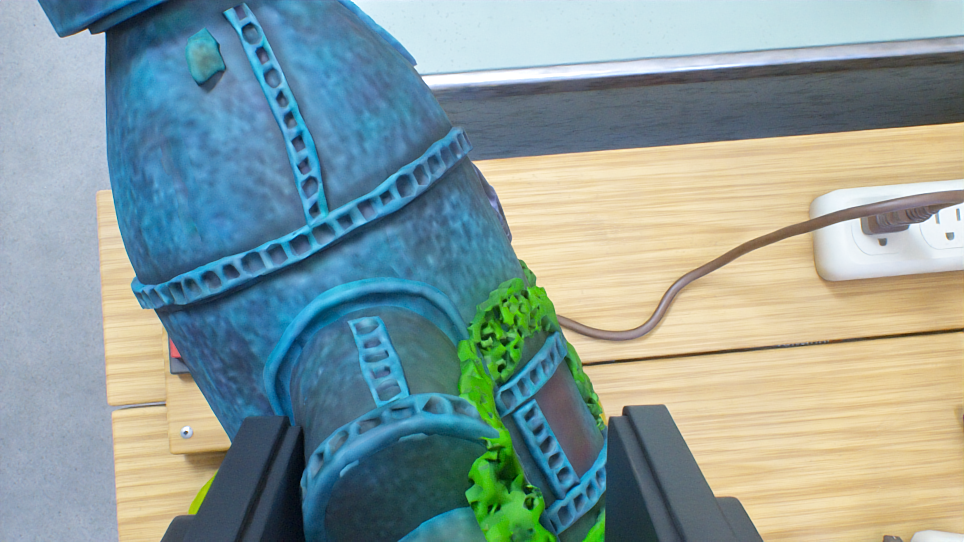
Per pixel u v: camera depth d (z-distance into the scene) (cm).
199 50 11.3
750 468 51.4
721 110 70.2
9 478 120.7
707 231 52.5
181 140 11.5
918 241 49.7
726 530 8.5
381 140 11.9
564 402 13.7
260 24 11.7
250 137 11.4
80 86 125.4
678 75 52.4
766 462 51.5
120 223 12.7
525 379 12.9
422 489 10.3
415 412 9.9
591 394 14.7
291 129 11.3
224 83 11.5
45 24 125.9
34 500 120.6
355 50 12.3
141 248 12.3
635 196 52.4
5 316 122.4
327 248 11.6
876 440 51.9
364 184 11.7
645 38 51.2
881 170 53.3
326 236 11.5
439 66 50.5
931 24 52.1
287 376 12.0
